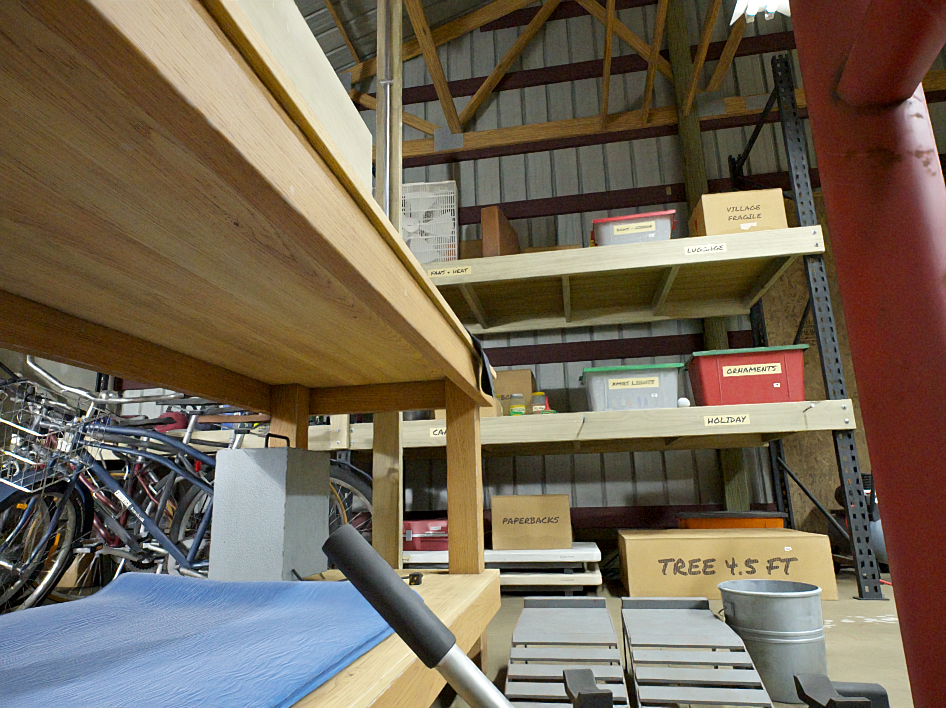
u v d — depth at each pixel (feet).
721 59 14.975
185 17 1.373
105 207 2.440
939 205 0.467
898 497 0.446
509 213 15.238
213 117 1.459
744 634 4.743
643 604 5.441
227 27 1.532
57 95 1.769
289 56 1.830
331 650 2.521
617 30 15.694
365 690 2.213
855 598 8.598
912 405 0.442
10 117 1.863
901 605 0.447
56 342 3.645
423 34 12.455
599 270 10.162
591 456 13.669
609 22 11.664
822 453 12.390
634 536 9.595
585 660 4.151
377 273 2.651
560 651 4.261
